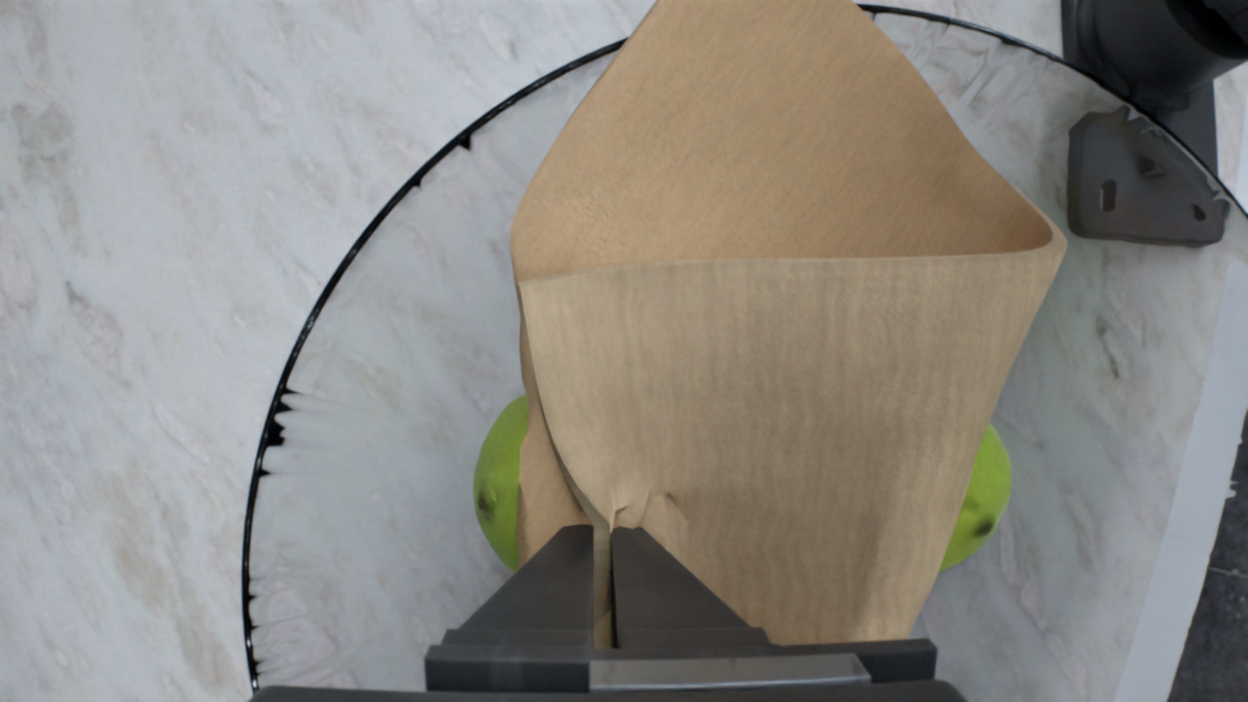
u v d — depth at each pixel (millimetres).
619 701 105
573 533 195
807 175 194
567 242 196
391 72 335
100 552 330
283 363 332
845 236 206
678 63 176
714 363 185
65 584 330
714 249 195
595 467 193
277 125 334
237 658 329
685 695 106
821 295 173
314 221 333
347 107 334
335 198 333
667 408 192
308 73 335
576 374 186
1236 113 334
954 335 175
